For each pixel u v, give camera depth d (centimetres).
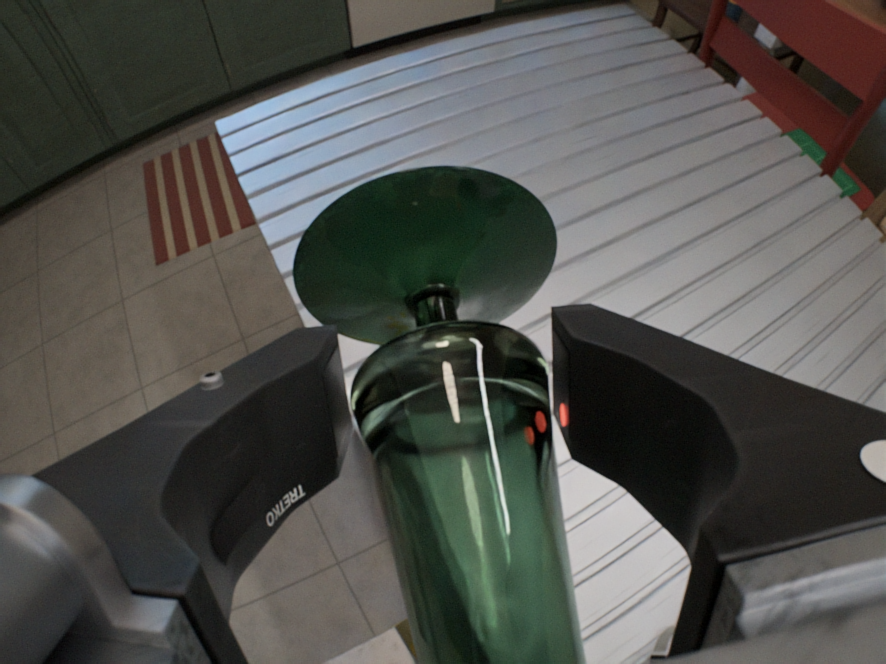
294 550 108.9
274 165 61.4
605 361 8.7
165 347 131.0
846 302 53.4
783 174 62.8
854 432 5.1
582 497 43.9
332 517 112.5
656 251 55.8
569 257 55.2
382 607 103.8
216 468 7.2
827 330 52.9
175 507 5.8
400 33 177.9
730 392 6.6
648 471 8.1
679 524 7.4
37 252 146.9
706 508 6.4
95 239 148.4
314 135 63.8
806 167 63.8
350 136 63.6
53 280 141.4
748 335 51.2
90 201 156.3
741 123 68.4
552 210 58.2
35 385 125.1
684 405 7.0
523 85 68.8
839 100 149.4
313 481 9.6
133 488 5.6
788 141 66.2
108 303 137.3
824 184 62.5
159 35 131.8
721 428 5.9
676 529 7.5
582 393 9.4
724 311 53.9
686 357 7.9
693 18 132.1
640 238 56.6
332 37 165.3
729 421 5.9
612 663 37.3
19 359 128.7
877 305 53.3
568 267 56.1
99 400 123.7
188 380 126.9
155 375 127.3
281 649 98.7
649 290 53.5
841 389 48.2
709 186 60.8
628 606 40.6
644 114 66.7
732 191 60.6
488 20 201.8
